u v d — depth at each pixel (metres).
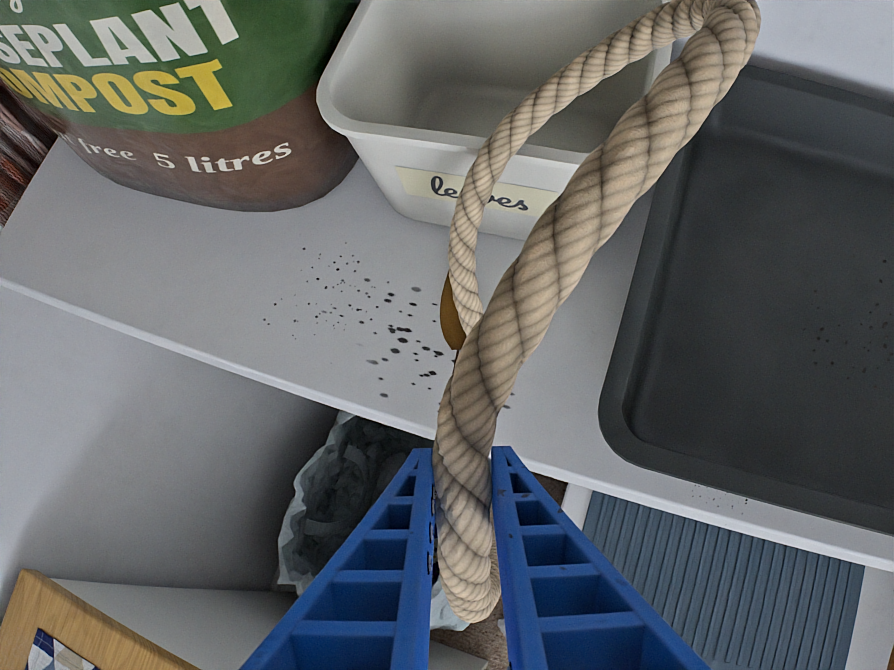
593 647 0.071
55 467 0.592
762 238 0.290
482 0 0.294
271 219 0.339
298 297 0.318
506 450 0.126
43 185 0.381
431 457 0.124
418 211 0.307
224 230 0.341
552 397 0.281
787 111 0.289
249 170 0.298
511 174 0.251
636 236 0.304
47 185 0.380
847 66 0.276
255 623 0.805
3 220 0.401
